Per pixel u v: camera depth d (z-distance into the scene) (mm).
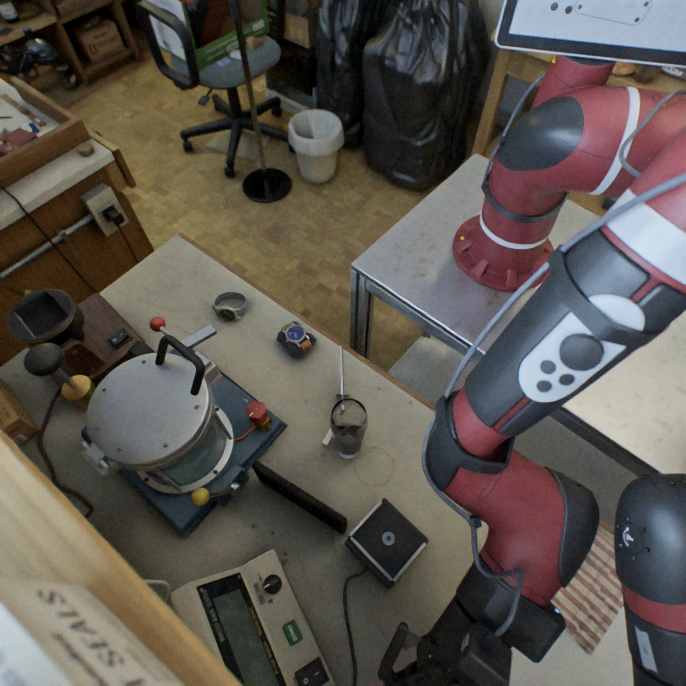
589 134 585
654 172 308
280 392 833
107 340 810
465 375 1564
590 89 603
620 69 1570
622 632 648
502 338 409
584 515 464
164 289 946
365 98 2158
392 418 810
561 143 603
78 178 1083
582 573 682
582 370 353
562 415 806
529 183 695
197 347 878
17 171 1040
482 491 466
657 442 755
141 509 728
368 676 622
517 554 472
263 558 658
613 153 587
